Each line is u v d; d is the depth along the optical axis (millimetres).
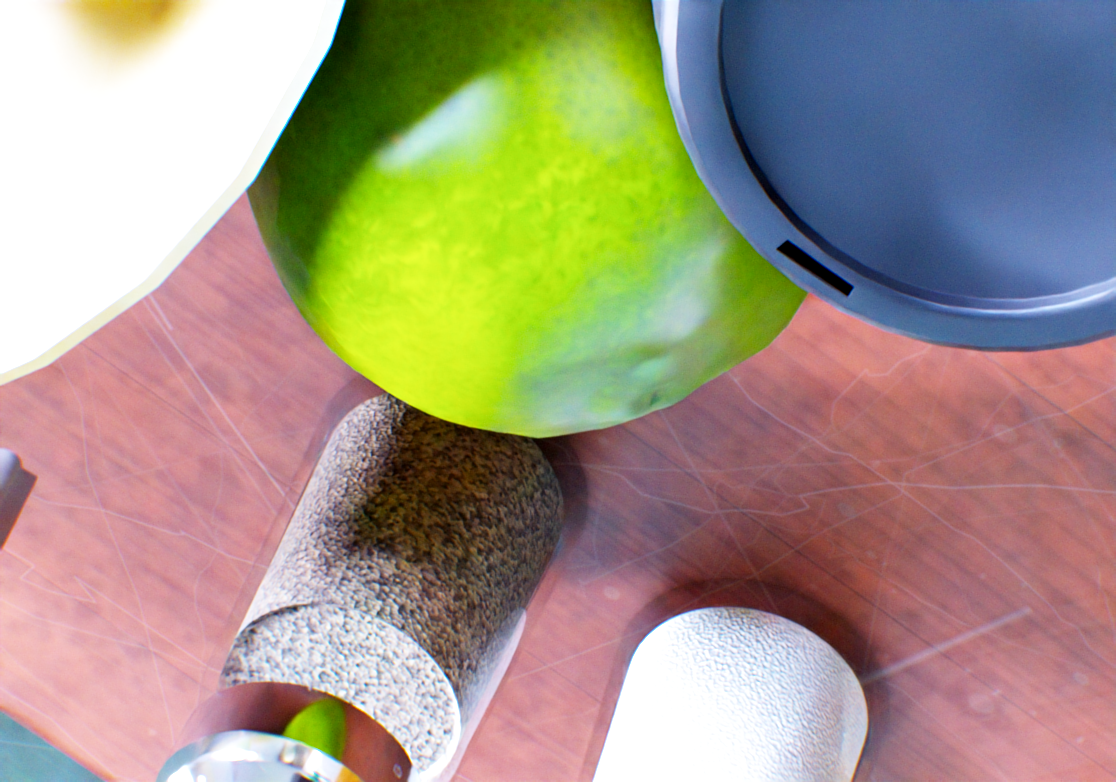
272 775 365
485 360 334
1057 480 411
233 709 372
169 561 462
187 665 474
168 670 476
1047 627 426
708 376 347
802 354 410
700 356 342
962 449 412
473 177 323
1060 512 414
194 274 429
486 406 343
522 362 333
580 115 322
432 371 339
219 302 431
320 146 331
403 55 325
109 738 488
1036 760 440
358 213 329
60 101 370
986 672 434
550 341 331
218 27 342
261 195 343
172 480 453
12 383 450
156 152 343
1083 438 406
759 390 416
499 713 463
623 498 432
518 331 330
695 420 421
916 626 432
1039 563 420
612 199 323
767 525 429
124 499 458
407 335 335
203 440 447
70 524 463
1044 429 407
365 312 336
